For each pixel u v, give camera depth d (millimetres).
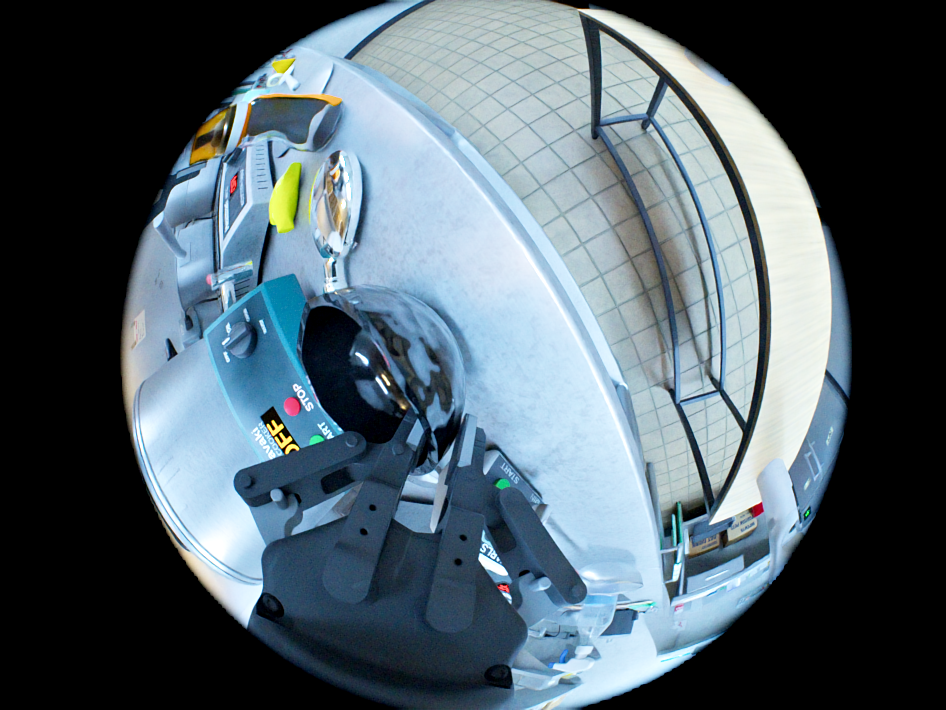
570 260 884
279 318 162
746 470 213
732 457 817
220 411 107
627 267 797
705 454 917
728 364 710
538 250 141
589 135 589
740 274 535
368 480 61
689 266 666
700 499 1032
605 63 283
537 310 133
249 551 71
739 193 108
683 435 953
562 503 200
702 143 338
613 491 168
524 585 51
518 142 715
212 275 113
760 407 178
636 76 267
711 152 337
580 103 508
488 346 156
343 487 73
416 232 139
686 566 758
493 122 692
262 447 130
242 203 131
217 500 65
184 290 125
